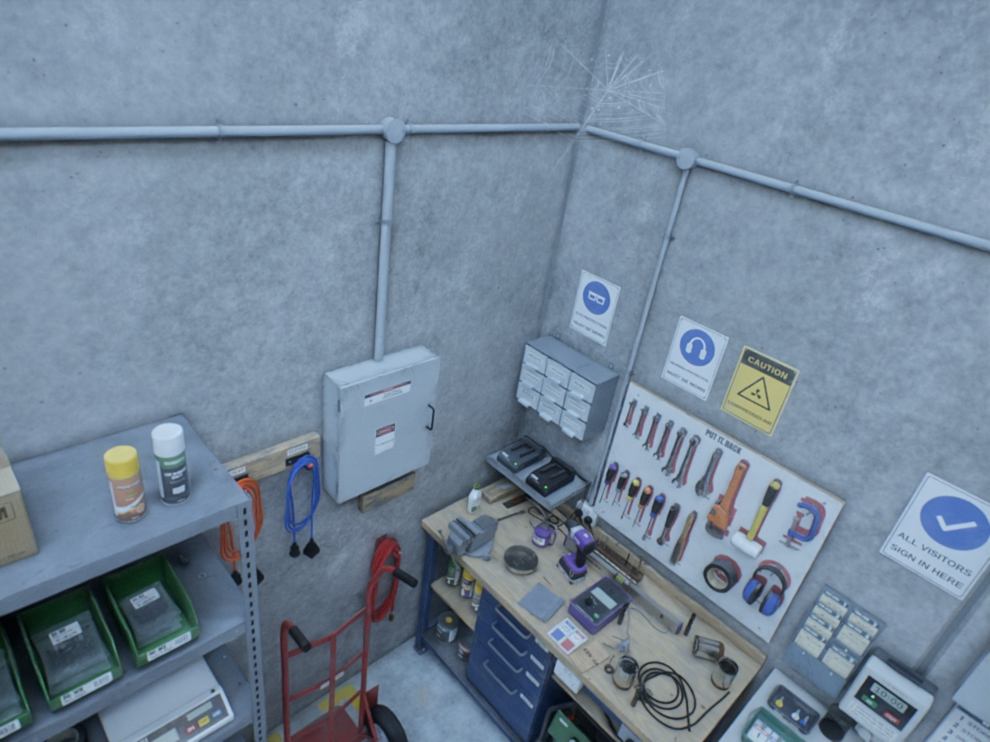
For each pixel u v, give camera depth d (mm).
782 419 2164
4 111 1258
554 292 2777
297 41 1586
